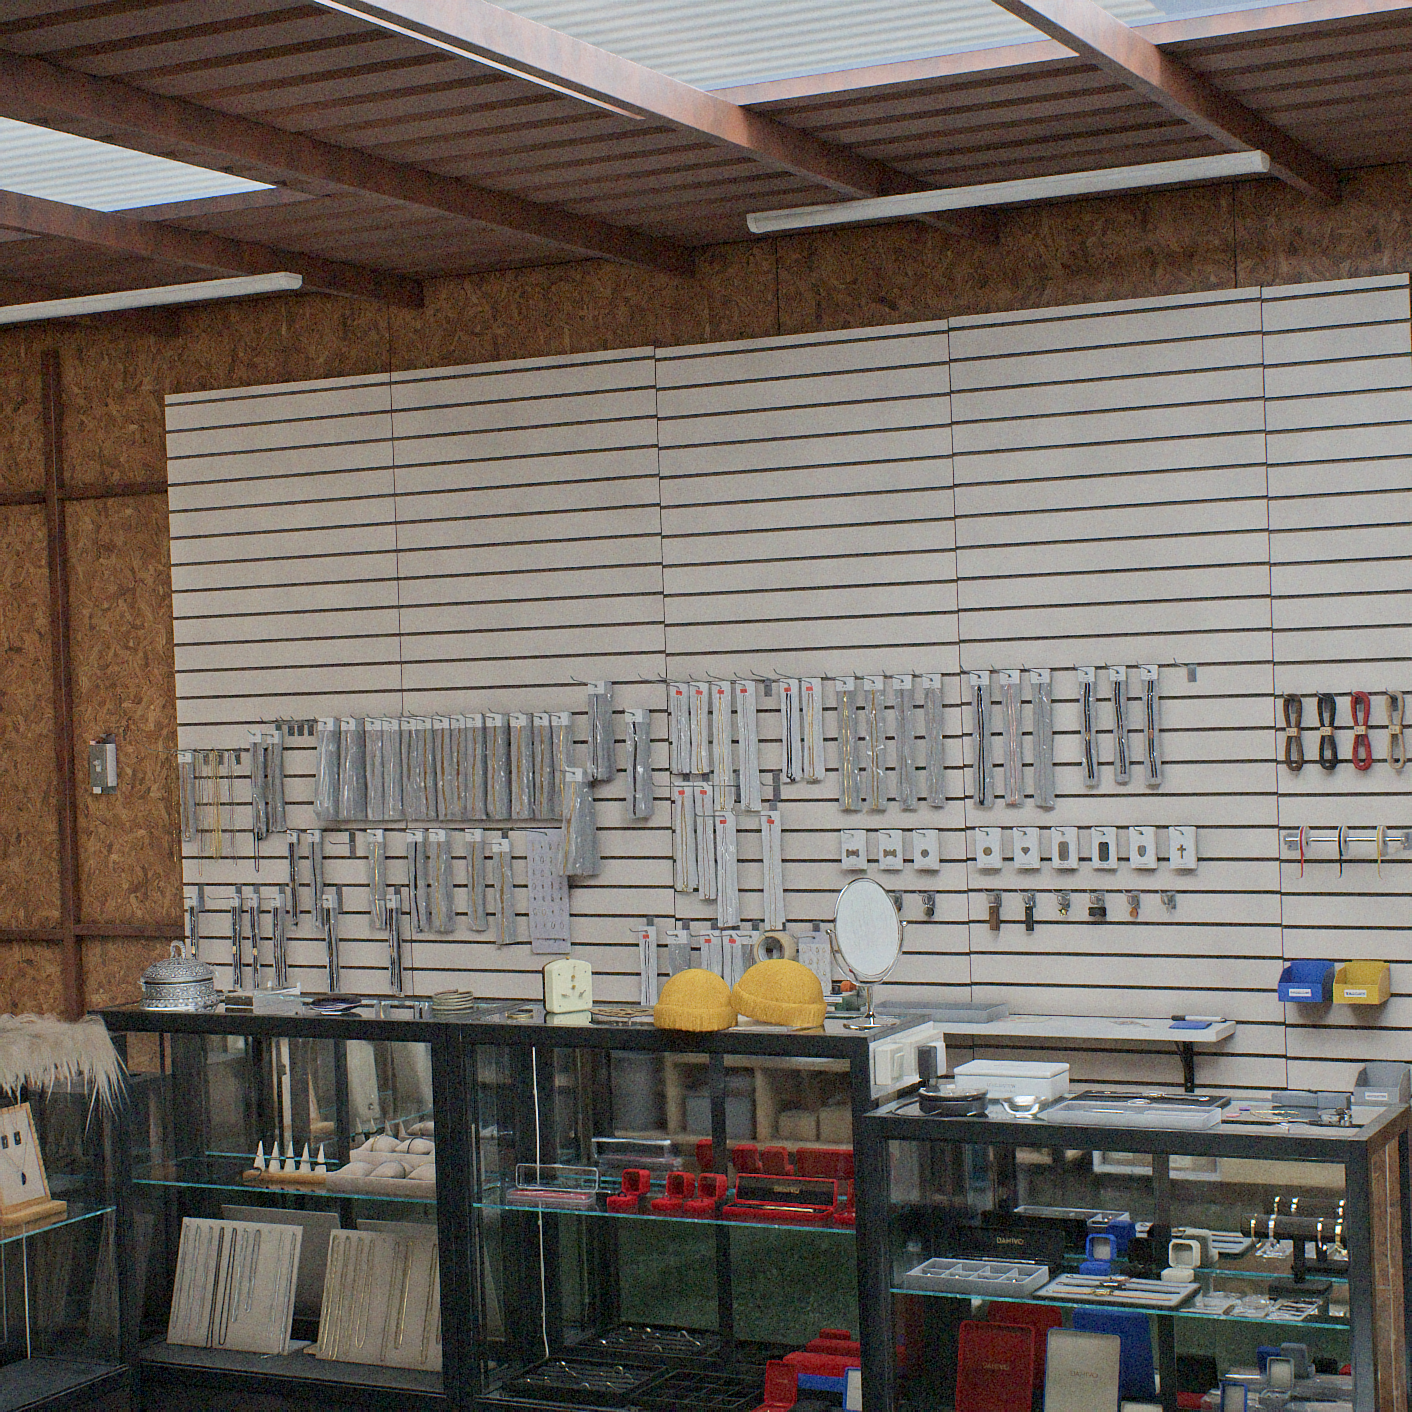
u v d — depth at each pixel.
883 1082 5.237
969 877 6.583
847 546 6.711
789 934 6.804
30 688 8.008
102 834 7.895
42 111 4.684
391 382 7.345
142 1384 6.091
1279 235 6.223
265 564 7.545
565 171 5.825
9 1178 5.943
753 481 6.828
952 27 4.881
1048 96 5.270
